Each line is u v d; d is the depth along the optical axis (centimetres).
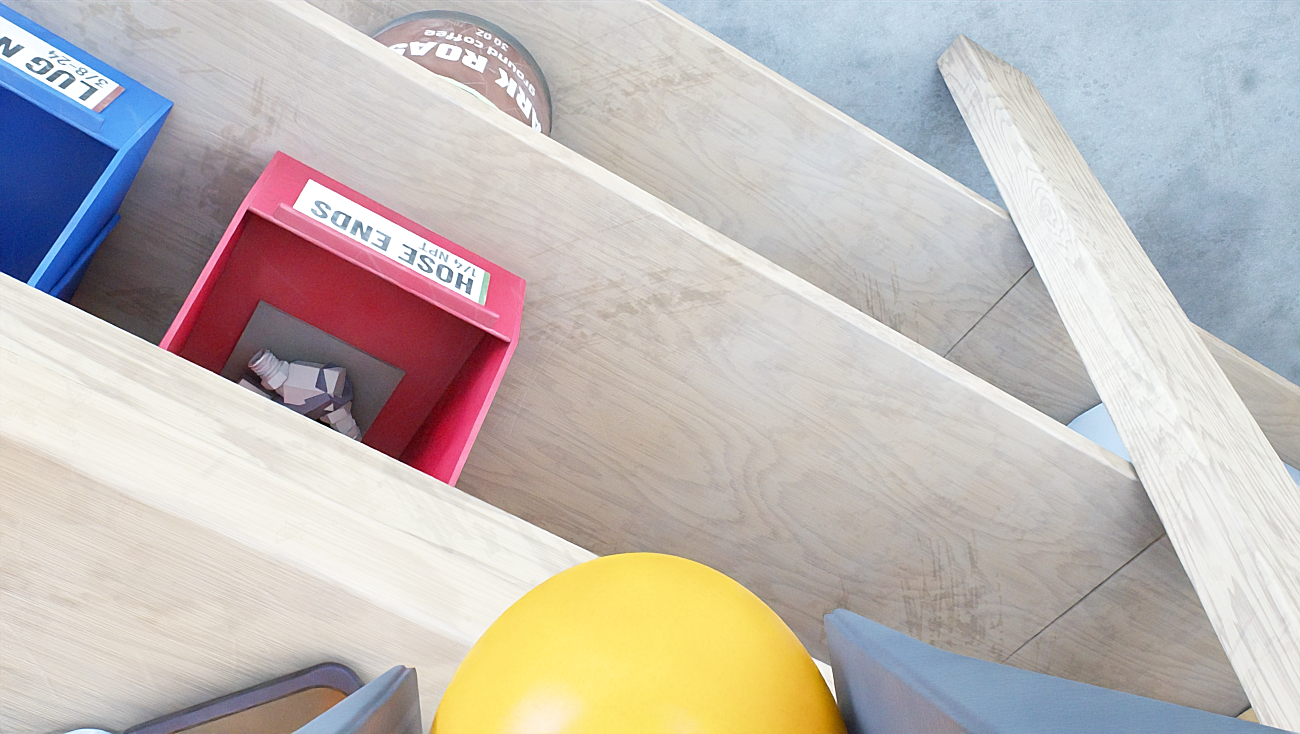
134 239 59.5
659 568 12.7
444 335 60.8
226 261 58.0
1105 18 109.2
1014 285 90.1
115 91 52.8
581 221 57.0
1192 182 117.3
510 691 11.5
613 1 80.3
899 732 10.6
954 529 65.8
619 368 61.6
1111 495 63.7
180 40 53.5
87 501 21.1
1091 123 114.8
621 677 11.2
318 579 21.8
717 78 82.8
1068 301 75.6
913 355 59.9
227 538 21.4
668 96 83.8
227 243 50.4
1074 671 71.2
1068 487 63.6
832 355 60.2
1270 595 52.1
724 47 81.8
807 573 68.5
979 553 66.7
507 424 64.1
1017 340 92.6
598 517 67.3
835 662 13.2
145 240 59.5
